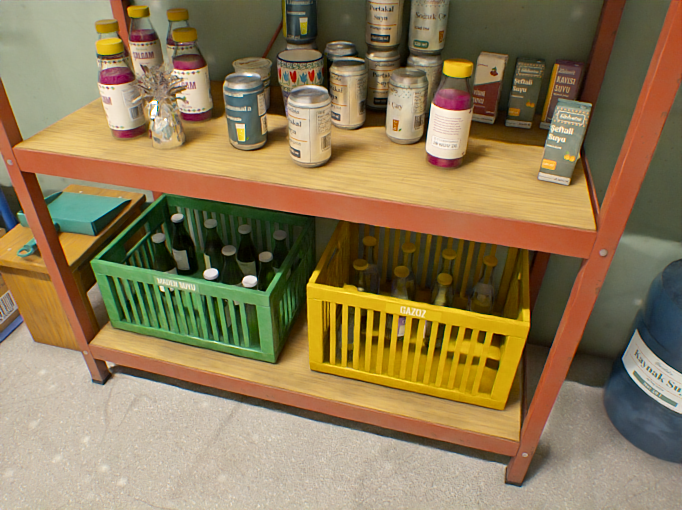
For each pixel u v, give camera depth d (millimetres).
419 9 884
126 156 856
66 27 1195
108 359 1185
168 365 1134
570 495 1043
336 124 944
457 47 1003
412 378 1046
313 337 1048
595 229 699
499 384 989
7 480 1051
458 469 1089
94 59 1226
